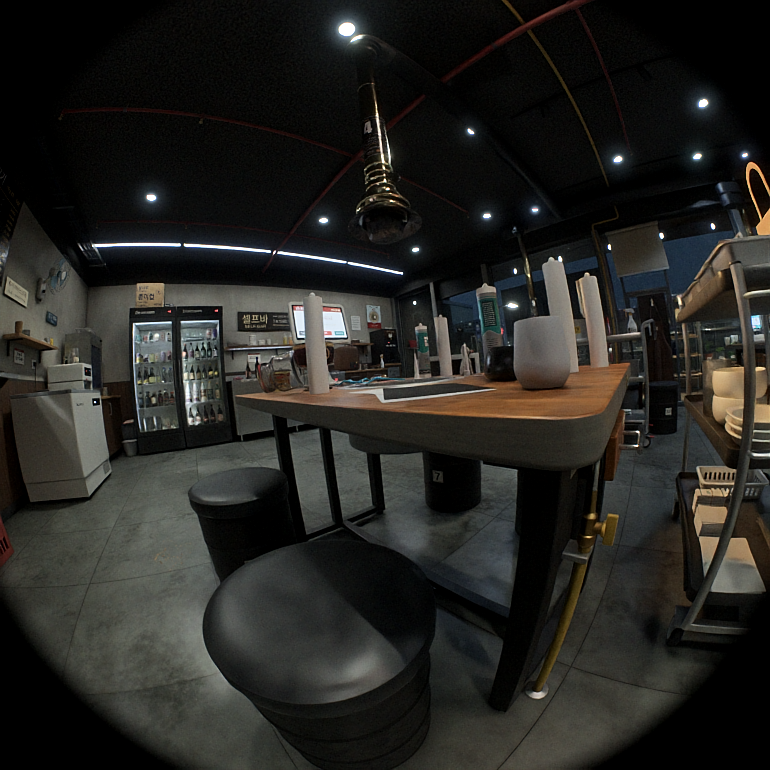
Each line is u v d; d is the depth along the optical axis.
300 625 0.251
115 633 0.366
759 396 0.270
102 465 1.629
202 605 0.630
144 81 0.690
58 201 1.078
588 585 0.588
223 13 0.484
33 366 1.231
